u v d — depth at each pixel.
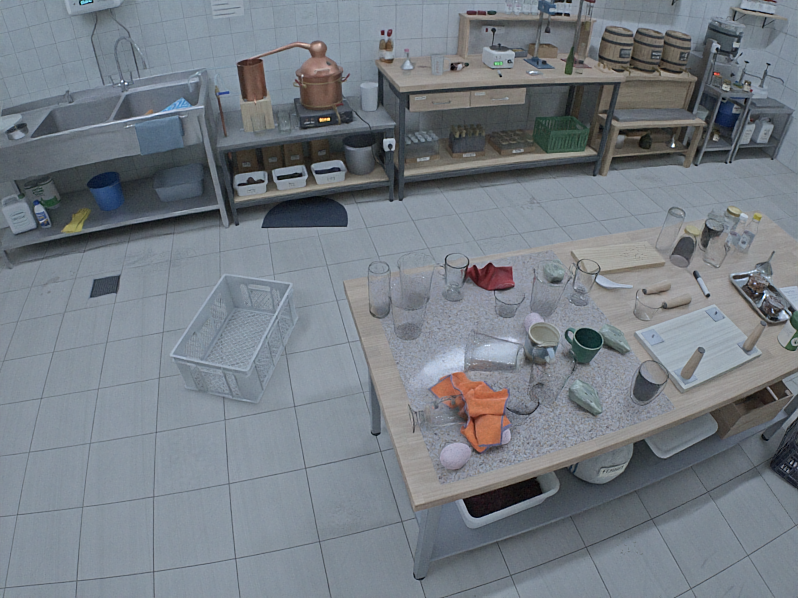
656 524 1.778
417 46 3.483
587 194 3.704
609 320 1.473
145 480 1.953
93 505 1.848
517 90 3.231
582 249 1.716
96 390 2.305
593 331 1.342
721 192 3.812
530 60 3.486
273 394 2.315
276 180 3.319
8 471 1.925
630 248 1.723
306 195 3.377
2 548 1.652
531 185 3.792
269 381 2.373
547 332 1.370
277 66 3.319
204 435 2.136
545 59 3.555
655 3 3.637
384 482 1.977
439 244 3.202
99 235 3.331
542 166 4.040
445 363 1.354
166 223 3.423
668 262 1.693
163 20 2.892
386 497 1.927
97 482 1.929
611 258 1.678
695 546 1.686
